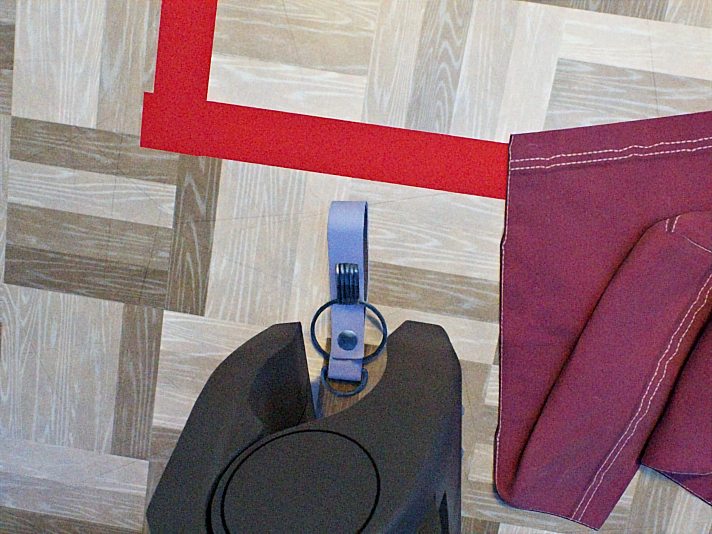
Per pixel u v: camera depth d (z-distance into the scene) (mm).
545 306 269
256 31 257
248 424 130
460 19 251
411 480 108
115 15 260
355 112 261
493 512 292
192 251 277
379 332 279
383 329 266
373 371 282
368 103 260
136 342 287
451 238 269
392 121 261
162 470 299
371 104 260
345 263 250
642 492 285
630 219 260
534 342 273
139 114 267
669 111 253
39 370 293
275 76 260
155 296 282
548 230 263
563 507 285
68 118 269
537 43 251
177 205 274
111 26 261
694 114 250
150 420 294
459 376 146
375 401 134
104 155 271
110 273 282
